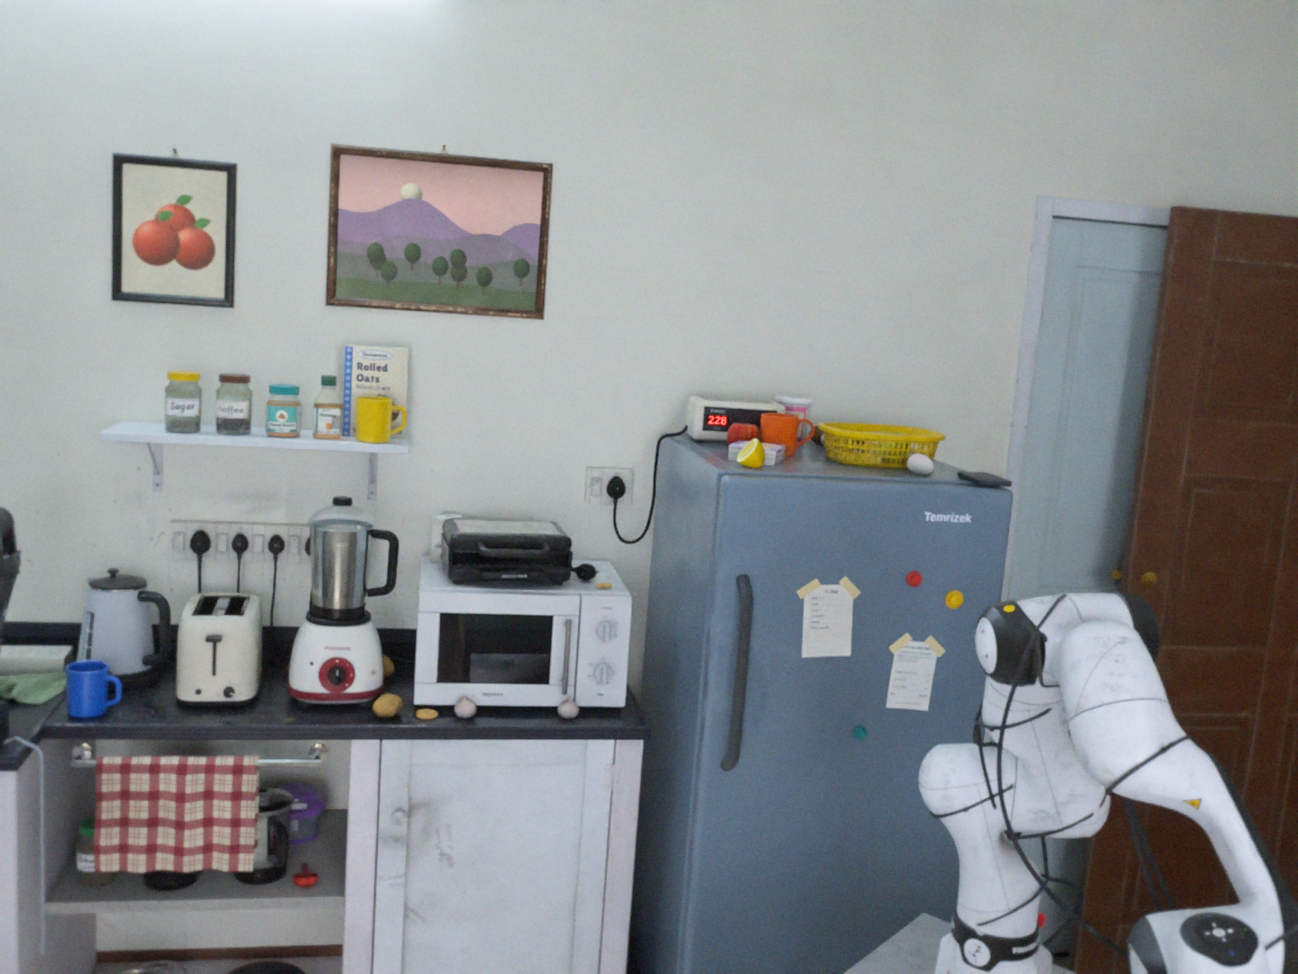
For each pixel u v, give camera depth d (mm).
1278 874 1264
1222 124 3166
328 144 2773
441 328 2886
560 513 3011
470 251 2861
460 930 2667
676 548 2745
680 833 2597
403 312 2864
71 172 2684
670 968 2635
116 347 2760
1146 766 1312
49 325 2726
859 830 2531
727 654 2413
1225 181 3194
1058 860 3457
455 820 2624
